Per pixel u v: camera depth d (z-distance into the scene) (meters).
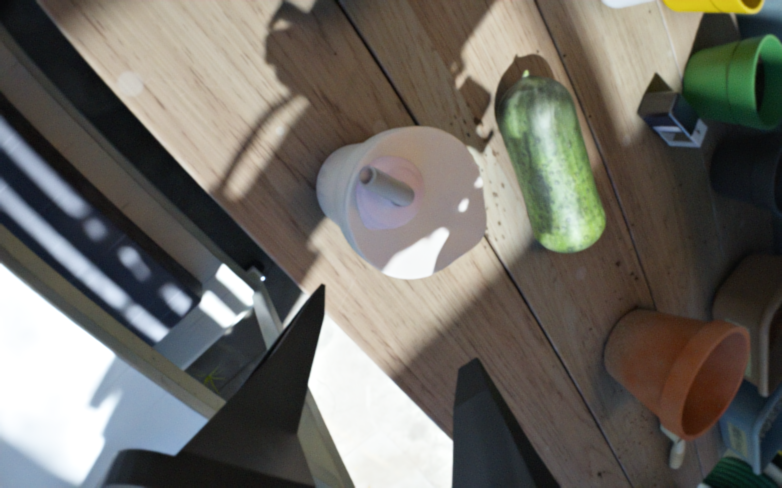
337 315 0.302
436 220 0.206
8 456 0.215
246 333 1.100
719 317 0.510
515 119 0.281
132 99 0.215
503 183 0.329
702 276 0.493
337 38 0.250
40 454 0.224
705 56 0.363
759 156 0.385
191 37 0.218
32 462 0.223
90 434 0.234
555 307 0.393
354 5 0.248
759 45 0.311
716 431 0.661
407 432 1.427
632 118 0.369
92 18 0.195
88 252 0.626
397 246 0.202
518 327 0.380
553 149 0.281
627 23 0.338
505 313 0.369
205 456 0.056
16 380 0.209
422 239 0.206
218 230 1.001
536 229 0.331
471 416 0.148
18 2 0.697
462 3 0.275
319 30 0.244
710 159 0.439
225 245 1.017
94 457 0.238
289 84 0.246
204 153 0.238
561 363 0.429
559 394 0.433
